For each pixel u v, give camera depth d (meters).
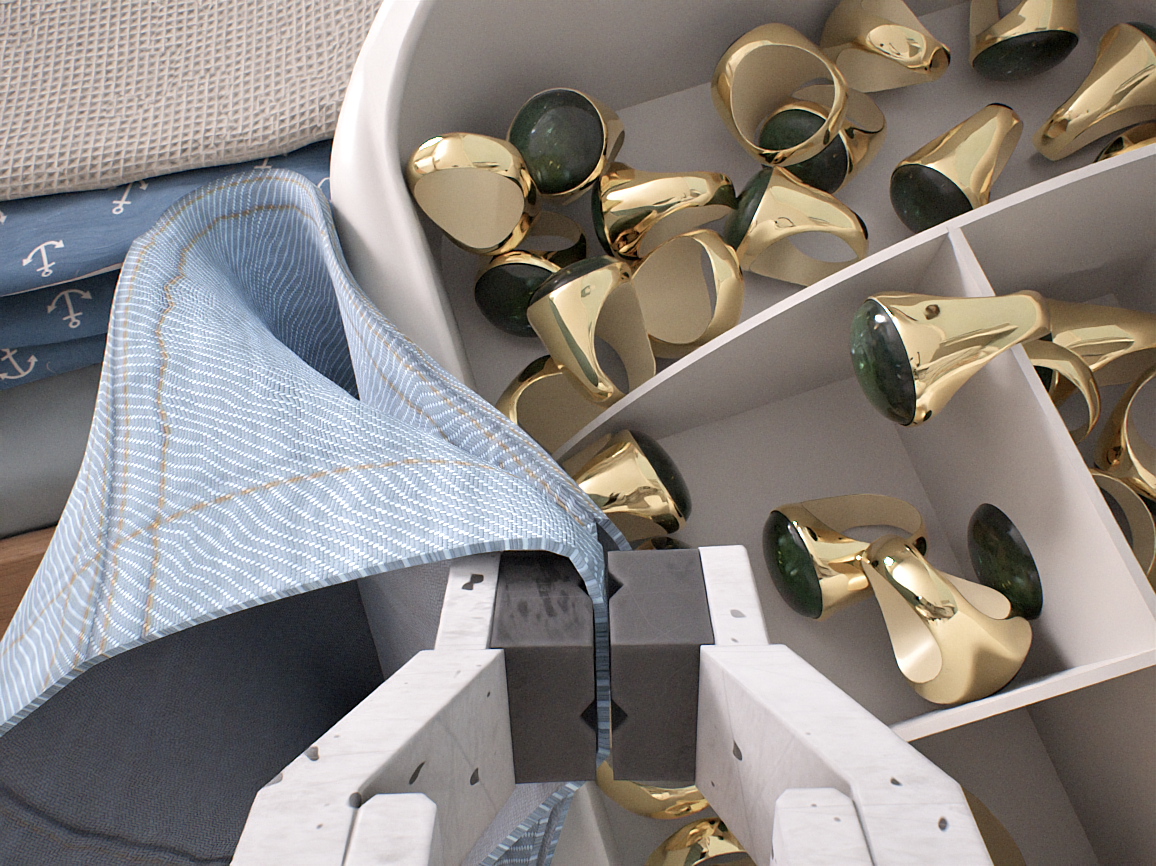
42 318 0.733
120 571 0.113
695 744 0.094
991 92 0.209
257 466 0.114
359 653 0.231
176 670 0.187
